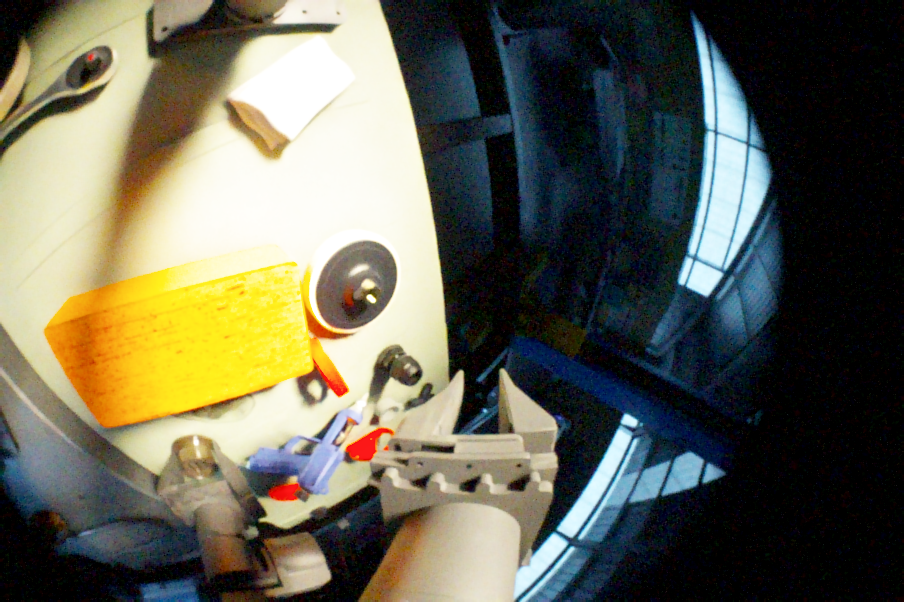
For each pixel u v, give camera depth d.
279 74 0.190
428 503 0.084
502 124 0.522
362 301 0.305
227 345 0.209
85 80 0.094
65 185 0.127
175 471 0.224
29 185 0.097
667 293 3.671
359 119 0.273
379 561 1.889
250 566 0.126
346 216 0.308
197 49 0.155
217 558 0.120
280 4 0.146
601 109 1.454
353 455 0.440
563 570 1.657
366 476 0.574
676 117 1.979
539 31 1.261
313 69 0.204
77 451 0.163
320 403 0.386
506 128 0.535
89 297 0.156
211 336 0.199
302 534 0.190
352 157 0.286
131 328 0.156
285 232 0.275
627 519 1.509
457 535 0.061
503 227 0.748
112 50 0.098
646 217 3.710
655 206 3.370
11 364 0.107
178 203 0.205
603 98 1.372
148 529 0.250
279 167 0.248
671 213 3.031
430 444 0.100
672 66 1.416
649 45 1.576
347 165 0.287
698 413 0.481
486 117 0.486
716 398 1.218
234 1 0.126
